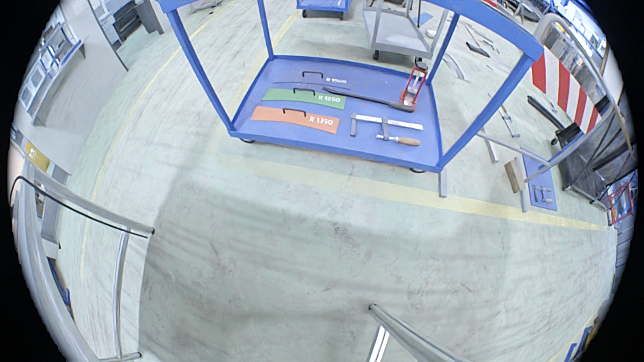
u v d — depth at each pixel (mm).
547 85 332
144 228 764
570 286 529
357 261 812
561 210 827
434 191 928
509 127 1099
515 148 679
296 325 702
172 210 890
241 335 669
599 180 738
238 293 750
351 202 913
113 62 1257
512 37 218
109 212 521
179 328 643
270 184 947
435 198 913
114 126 1174
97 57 953
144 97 1276
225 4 2049
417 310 711
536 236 782
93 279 639
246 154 1011
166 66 1439
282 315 719
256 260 812
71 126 882
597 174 776
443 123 1094
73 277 573
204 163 995
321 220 883
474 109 1160
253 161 995
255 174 967
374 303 737
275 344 660
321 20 1588
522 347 469
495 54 1608
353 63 1048
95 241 763
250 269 796
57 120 624
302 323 706
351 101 951
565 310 443
